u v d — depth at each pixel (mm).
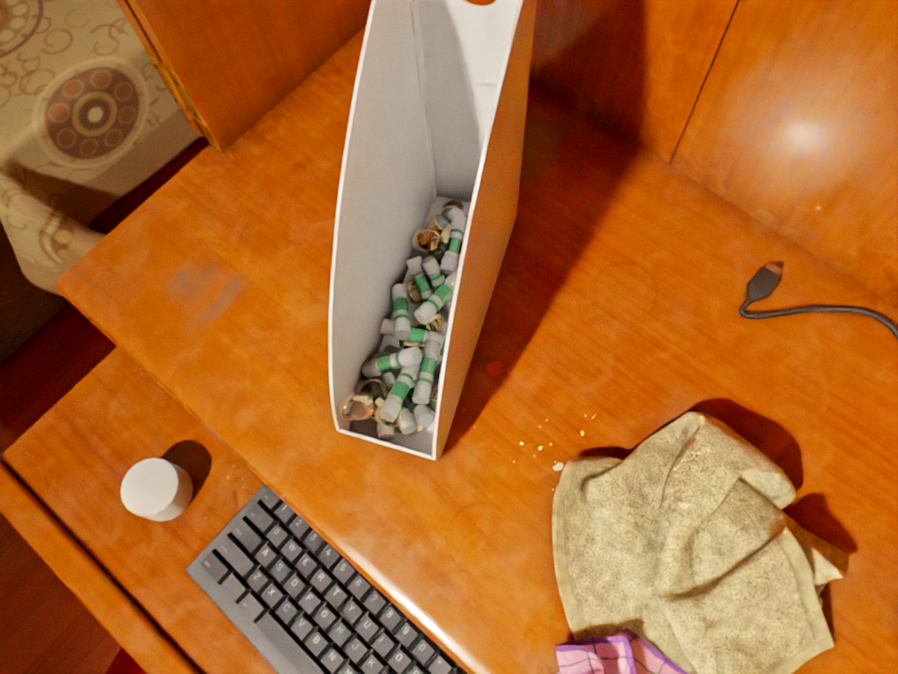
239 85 658
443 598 538
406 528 558
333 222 663
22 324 1402
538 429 584
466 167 613
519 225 656
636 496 535
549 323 619
